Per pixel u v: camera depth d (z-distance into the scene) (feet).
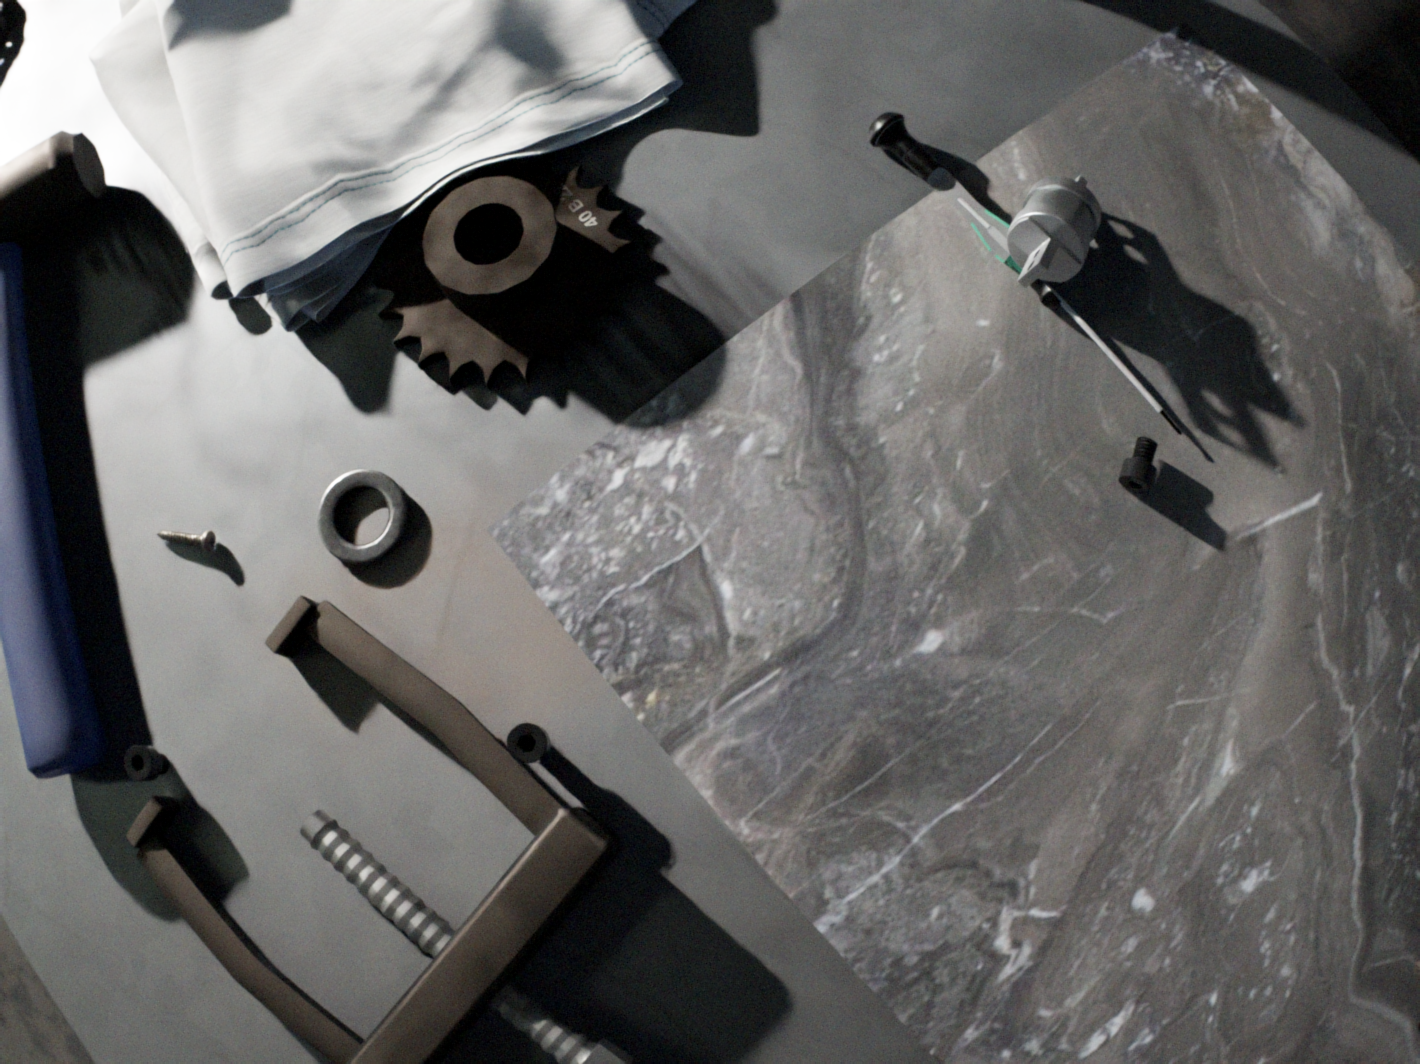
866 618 1.148
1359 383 1.199
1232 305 1.220
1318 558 1.153
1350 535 1.159
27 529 1.098
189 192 1.201
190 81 1.203
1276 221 1.245
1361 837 1.083
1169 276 1.227
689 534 1.168
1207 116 1.279
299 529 1.180
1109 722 1.121
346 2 1.255
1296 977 1.052
